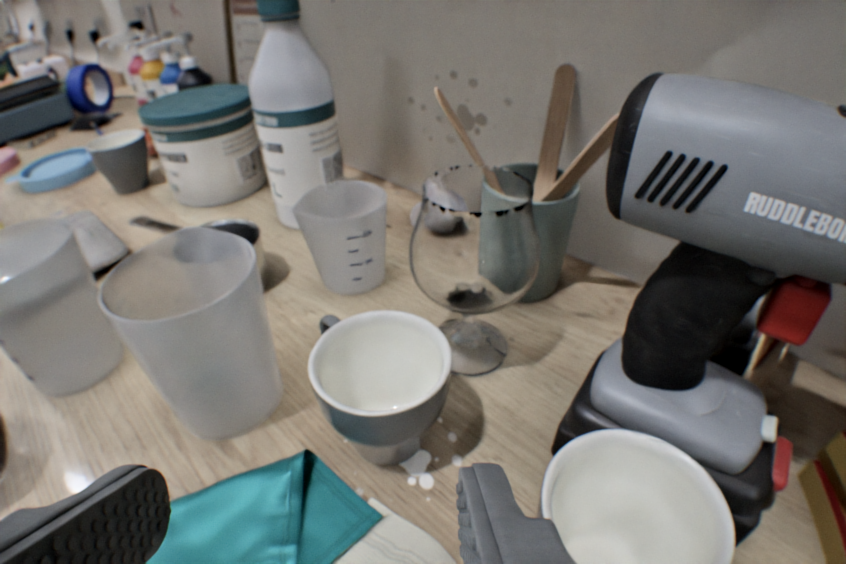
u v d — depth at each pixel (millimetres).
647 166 170
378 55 529
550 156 387
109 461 288
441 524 254
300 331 386
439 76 481
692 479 195
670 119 160
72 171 667
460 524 109
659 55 321
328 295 425
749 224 157
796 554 222
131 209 587
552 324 383
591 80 369
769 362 270
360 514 256
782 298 180
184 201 579
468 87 461
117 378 348
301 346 372
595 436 210
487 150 482
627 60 340
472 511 89
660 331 217
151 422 314
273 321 398
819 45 243
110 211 586
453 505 263
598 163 400
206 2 755
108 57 1355
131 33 874
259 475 268
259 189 616
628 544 228
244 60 709
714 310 195
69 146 831
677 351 217
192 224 544
